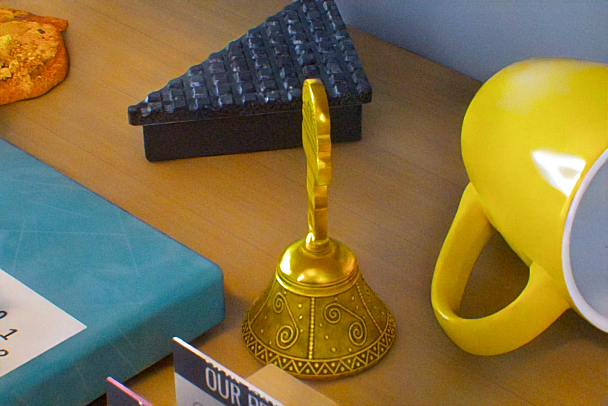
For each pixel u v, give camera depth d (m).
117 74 0.770
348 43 0.731
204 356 0.484
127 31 0.806
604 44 0.696
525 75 0.616
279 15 0.759
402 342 0.598
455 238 0.616
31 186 0.634
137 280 0.581
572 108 0.573
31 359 0.545
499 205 0.597
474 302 0.617
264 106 0.692
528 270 0.634
